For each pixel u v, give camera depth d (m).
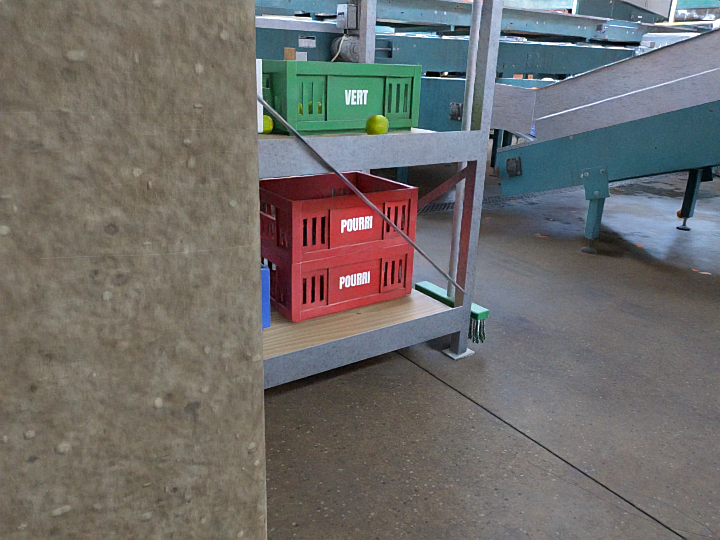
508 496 1.139
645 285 2.307
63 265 0.342
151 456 0.412
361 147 1.278
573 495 1.147
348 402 1.436
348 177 1.827
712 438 1.344
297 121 1.379
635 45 6.963
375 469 1.201
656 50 2.348
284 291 1.535
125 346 0.377
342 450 1.257
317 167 1.230
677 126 2.266
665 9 10.631
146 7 0.327
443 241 2.796
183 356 0.403
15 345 0.339
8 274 0.327
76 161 0.329
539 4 9.471
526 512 1.099
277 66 1.353
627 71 2.460
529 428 1.357
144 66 0.335
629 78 2.458
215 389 0.426
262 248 1.586
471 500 1.124
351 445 1.274
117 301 0.366
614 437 1.335
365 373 1.574
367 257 1.590
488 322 1.918
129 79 0.333
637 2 10.139
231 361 0.426
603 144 2.534
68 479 0.382
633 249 2.768
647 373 1.627
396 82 1.511
